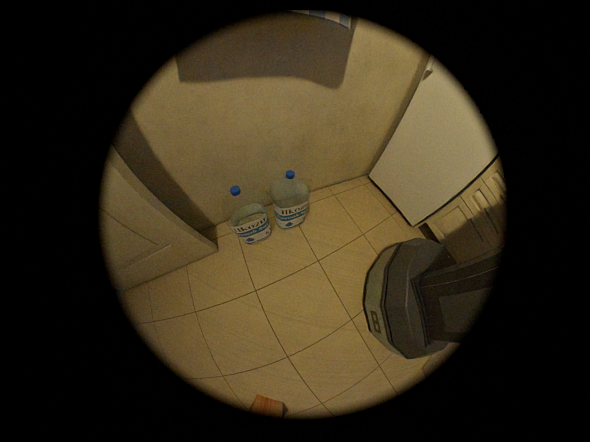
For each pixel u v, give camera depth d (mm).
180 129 226
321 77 285
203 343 312
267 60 194
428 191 560
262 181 562
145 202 181
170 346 241
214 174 406
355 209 799
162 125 184
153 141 194
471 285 132
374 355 352
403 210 763
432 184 524
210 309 407
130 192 139
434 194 529
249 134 360
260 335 389
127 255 209
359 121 505
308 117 401
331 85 318
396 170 713
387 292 362
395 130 603
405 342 234
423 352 187
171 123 198
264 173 530
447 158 396
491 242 255
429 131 424
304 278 546
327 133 500
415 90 402
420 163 549
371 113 484
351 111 442
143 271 308
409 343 225
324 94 342
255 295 479
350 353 366
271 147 442
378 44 186
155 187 288
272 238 633
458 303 152
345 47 201
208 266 509
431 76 243
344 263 602
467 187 370
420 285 296
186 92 164
